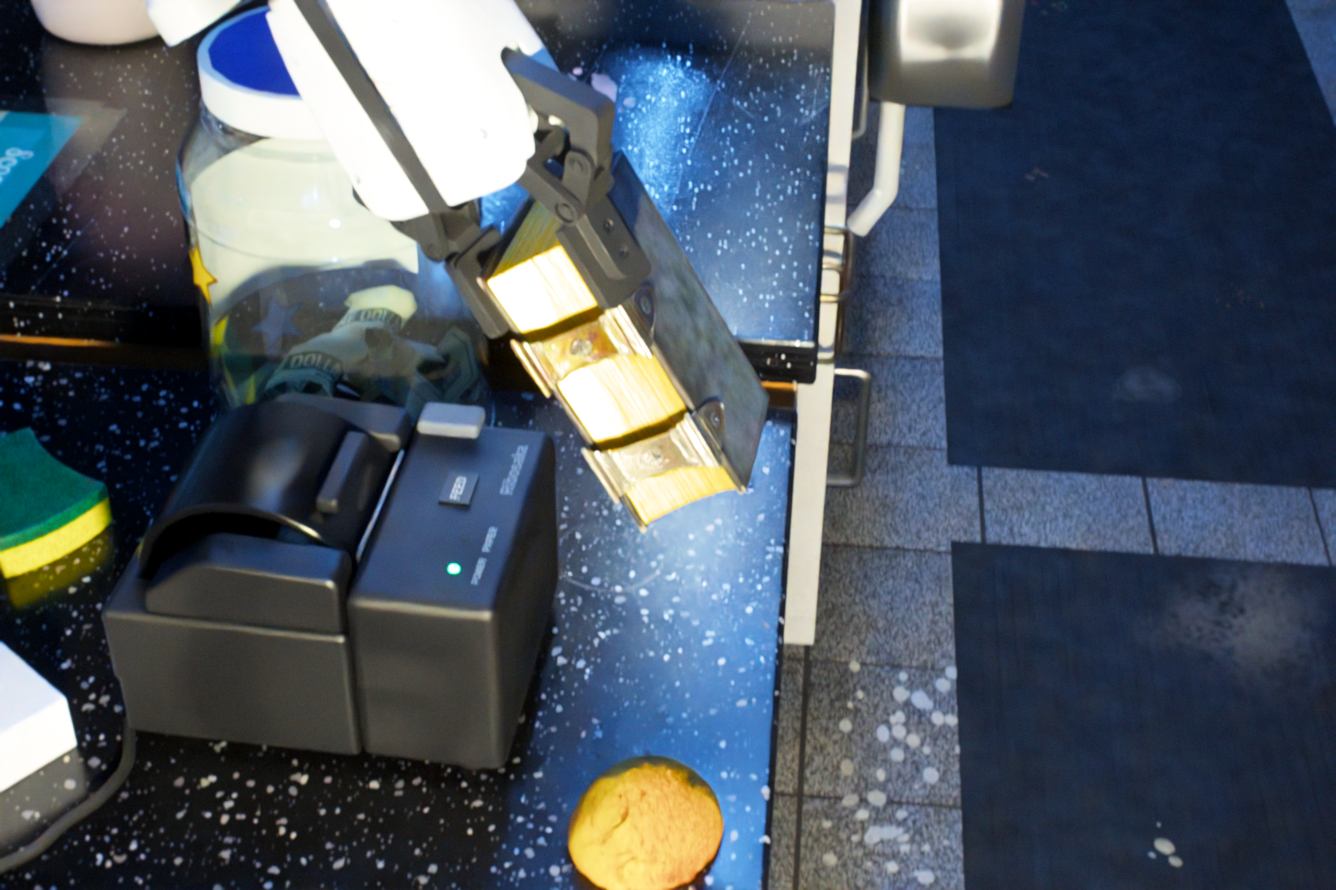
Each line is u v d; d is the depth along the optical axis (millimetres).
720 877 916
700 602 1072
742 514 1135
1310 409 2569
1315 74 3380
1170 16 3561
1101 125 3210
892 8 1667
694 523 1128
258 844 929
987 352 2670
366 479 973
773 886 1914
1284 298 2790
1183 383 2615
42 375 1240
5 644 1039
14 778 957
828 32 1582
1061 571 2298
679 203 1356
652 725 996
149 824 938
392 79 756
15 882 909
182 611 927
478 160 759
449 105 749
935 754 2061
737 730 994
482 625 902
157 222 1327
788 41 1568
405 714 943
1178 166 3100
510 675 945
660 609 1067
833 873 1929
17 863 913
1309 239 2922
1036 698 2127
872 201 1798
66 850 924
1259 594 2270
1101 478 2449
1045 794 2013
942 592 2271
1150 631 2215
